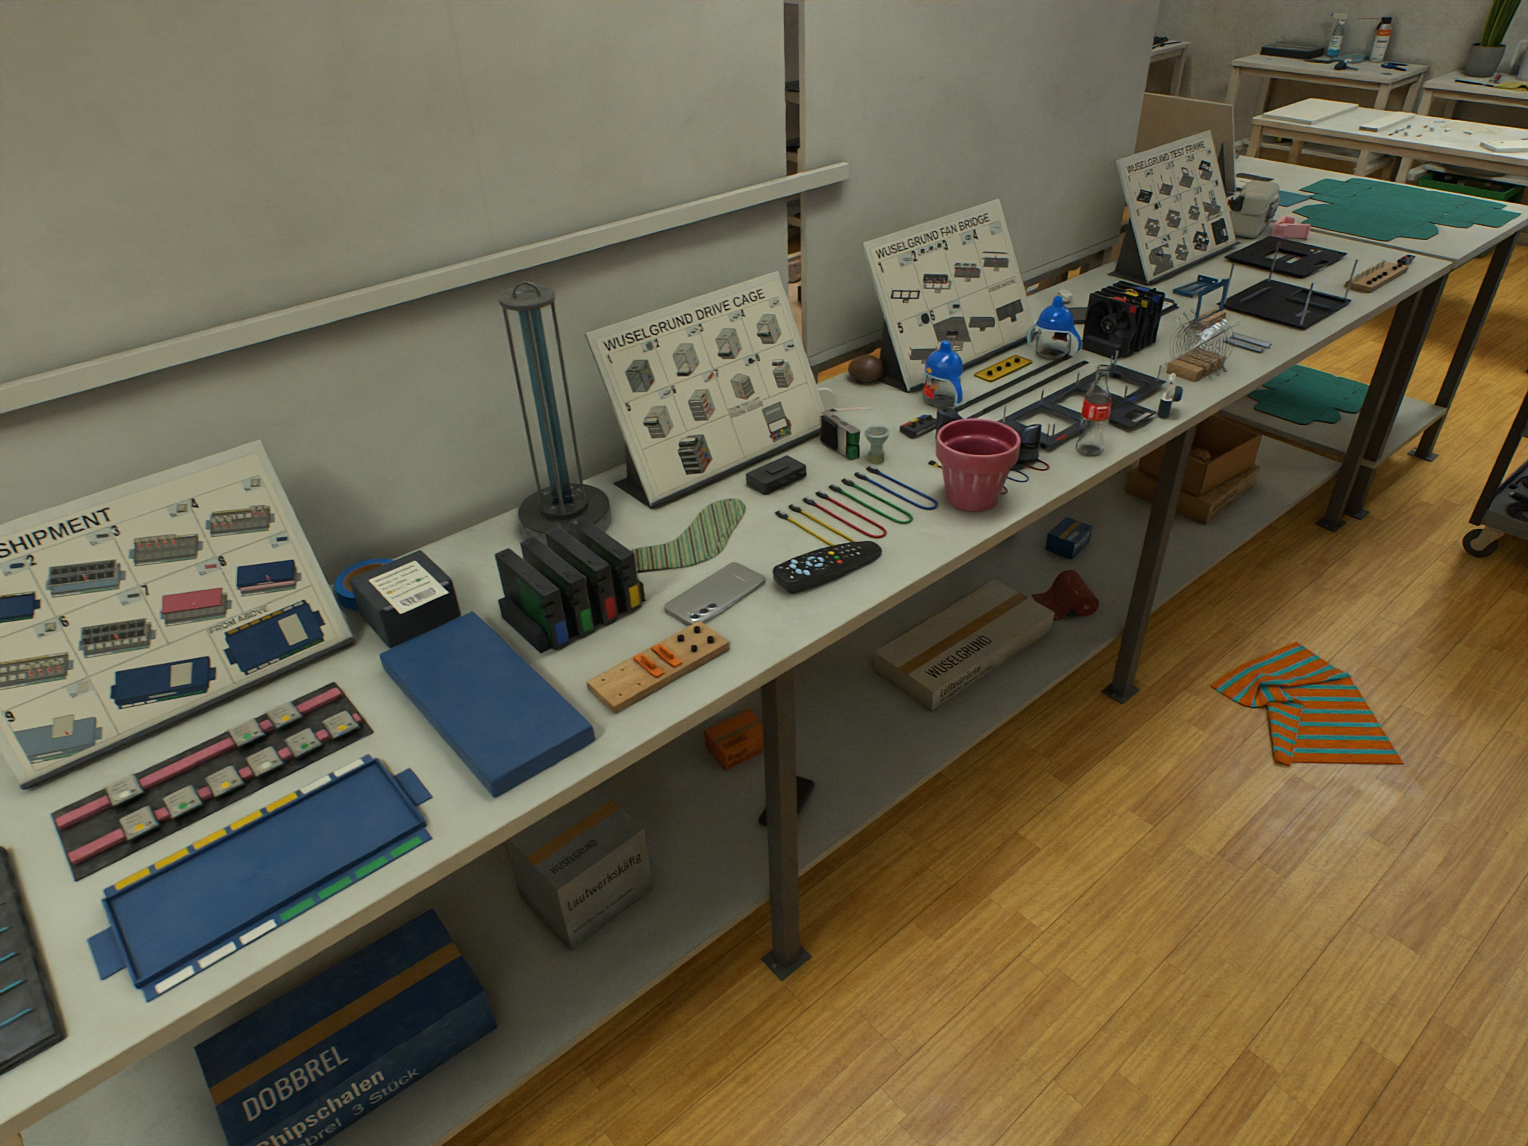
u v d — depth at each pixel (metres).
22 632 1.305
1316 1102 1.771
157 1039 1.041
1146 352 2.314
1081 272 3.678
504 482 1.842
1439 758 2.413
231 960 1.099
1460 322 4.510
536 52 1.544
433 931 1.749
